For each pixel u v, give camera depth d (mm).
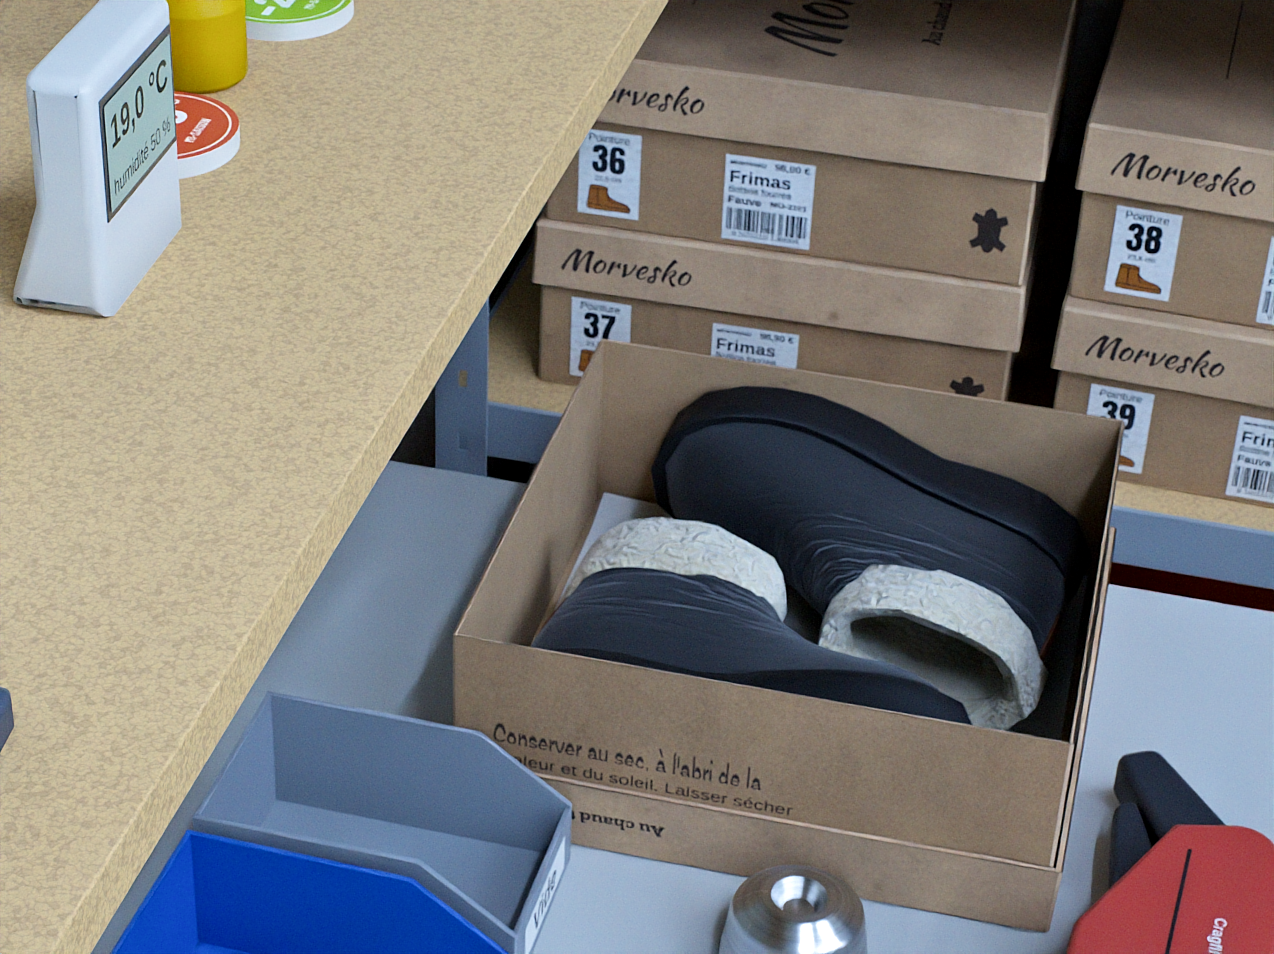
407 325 817
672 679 1328
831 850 1357
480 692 1362
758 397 1573
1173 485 1706
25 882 602
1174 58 1683
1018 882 1340
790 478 1531
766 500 1530
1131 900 1310
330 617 1558
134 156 810
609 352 1602
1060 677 1525
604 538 1503
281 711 1380
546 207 1721
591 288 1735
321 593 1578
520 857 1384
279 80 960
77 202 789
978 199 1648
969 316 1687
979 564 1487
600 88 980
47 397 774
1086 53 2054
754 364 1583
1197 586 1884
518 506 1446
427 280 841
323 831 1395
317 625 1551
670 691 1332
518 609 1485
